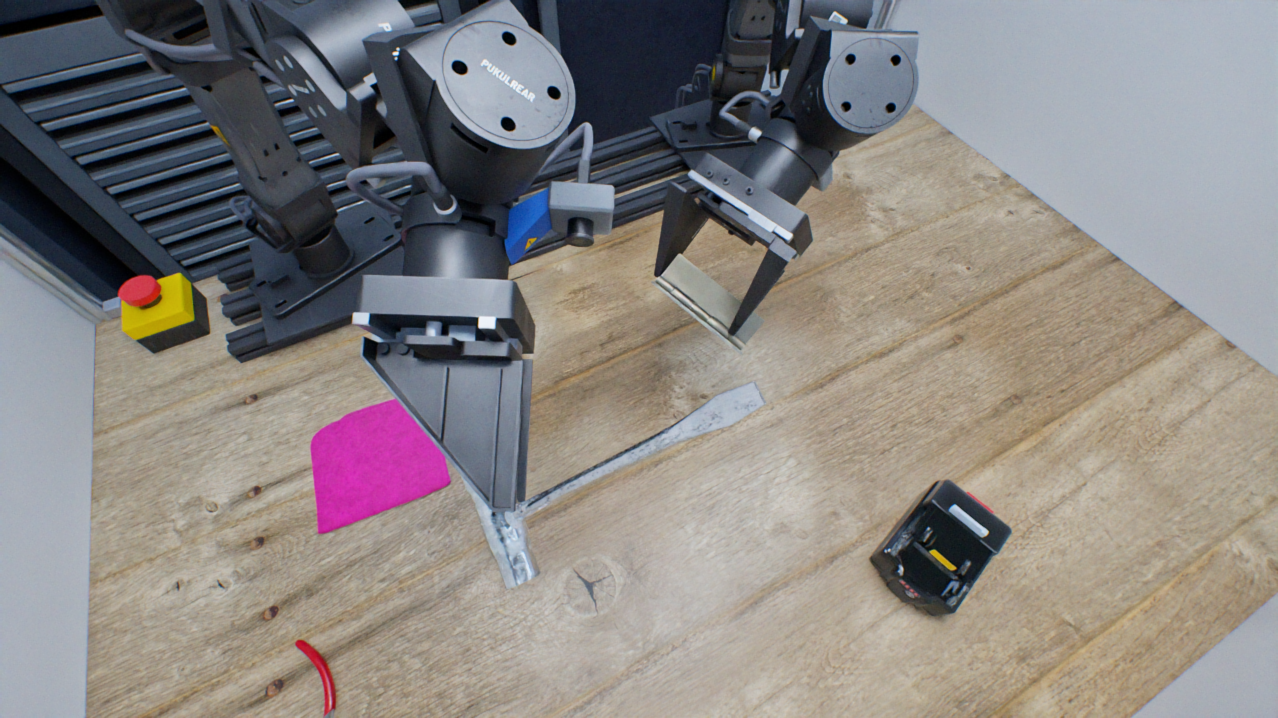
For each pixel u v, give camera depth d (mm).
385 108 260
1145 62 682
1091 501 596
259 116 500
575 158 859
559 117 236
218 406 652
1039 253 795
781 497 596
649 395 664
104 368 680
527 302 740
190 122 1074
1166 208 719
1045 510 590
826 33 348
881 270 776
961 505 530
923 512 542
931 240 808
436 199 253
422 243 278
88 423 631
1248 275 671
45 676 464
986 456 623
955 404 660
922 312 735
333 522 572
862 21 398
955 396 666
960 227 823
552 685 499
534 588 544
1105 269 779
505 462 262
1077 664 511
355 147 283
